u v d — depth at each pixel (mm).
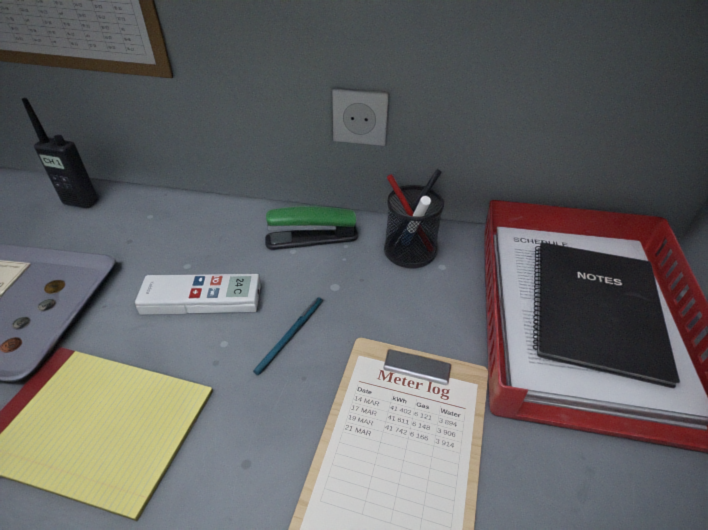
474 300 689
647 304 633
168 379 581
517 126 704
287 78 718
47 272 717
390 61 674
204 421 550
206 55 718
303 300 687
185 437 534
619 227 749
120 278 717
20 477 497
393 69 681
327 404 566
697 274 724
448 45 647
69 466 505
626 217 737
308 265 741
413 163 774
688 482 506
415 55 663
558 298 639
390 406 559
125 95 788
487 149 736
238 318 662
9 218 820
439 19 628
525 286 671
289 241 768
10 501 488
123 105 801
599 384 557
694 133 668
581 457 523
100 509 482
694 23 584
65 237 785
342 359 613
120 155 872
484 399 568
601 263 690
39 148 771
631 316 617
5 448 519
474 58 652
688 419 535
